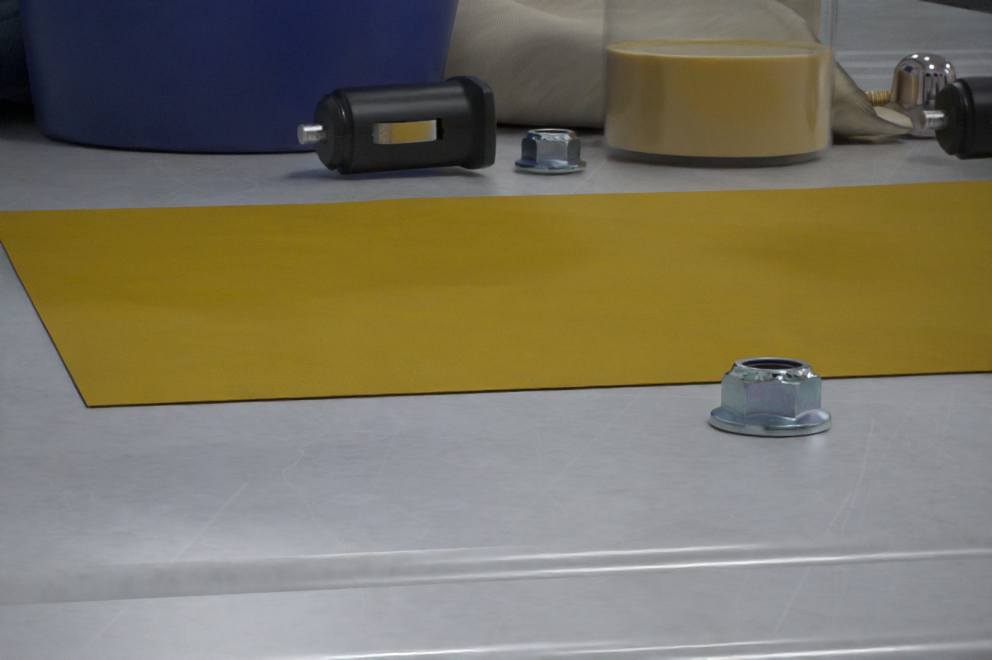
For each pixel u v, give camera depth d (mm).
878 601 335
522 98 807
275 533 365
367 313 519
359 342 491
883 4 1338
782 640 322
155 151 759
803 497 385
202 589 347
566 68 799
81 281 551
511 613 329
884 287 545
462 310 522
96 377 460
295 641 318
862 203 660
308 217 638
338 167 705
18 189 686
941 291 541
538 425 429
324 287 546
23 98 826
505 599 335
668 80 728
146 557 353
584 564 357
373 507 379
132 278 555
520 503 381
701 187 696
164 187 691
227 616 328
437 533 365
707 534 366
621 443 417
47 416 433
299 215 641
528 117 812
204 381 457
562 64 800
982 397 451
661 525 370
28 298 536
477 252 587
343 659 313
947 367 472
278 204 658
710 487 391
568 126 816
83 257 580
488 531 366
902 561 364
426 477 396
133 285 547
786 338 493
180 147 754
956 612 331
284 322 509
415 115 703
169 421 430
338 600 334
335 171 722
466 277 558
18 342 492
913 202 662
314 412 437
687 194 674
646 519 373
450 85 712
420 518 373
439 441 418
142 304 527
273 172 720
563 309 523
